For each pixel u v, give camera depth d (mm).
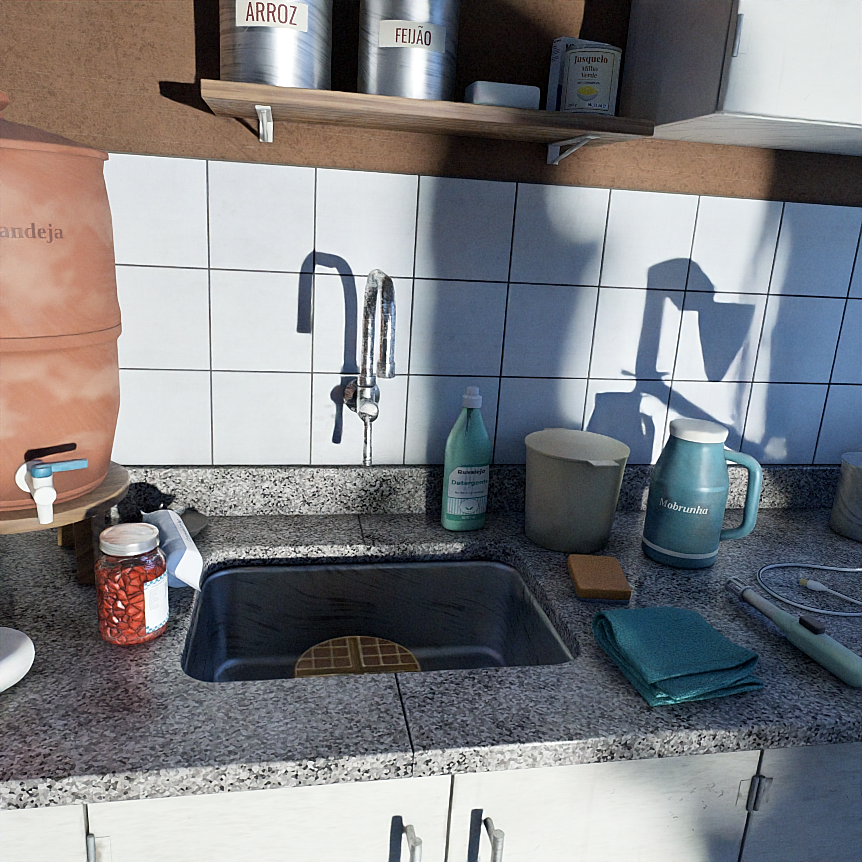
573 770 798
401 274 1174
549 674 847
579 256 1218
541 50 1128
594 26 1133
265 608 1138
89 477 934
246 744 708
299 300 1158
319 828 760
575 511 1133
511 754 732
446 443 1194
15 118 1031
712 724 778
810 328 1328
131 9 1020
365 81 977
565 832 820
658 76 1045
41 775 655
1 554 1044
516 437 1285
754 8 865
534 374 1259
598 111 991
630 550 1184
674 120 1001
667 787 828
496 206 1172
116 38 1026
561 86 1056
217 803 731
